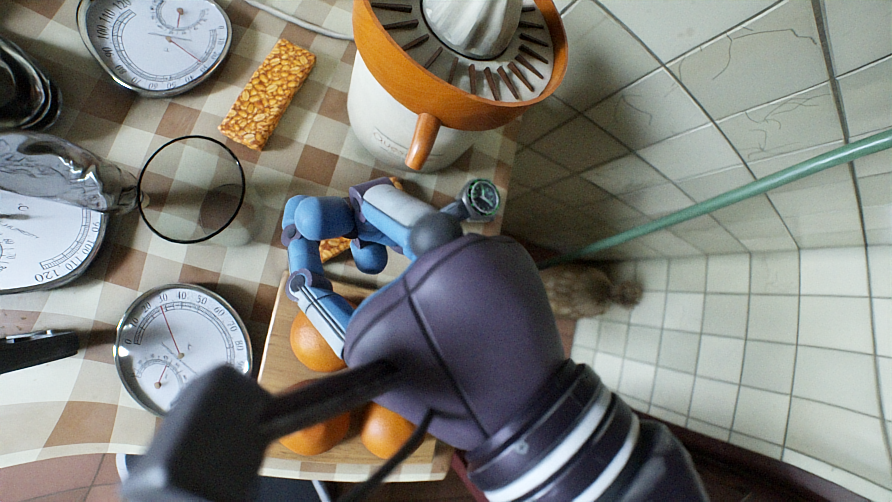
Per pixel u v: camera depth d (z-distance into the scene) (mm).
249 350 223
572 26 302
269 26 248
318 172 269
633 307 973
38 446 157
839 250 575
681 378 910
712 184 529
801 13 198
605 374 1196
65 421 162
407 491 1013
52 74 168
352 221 135
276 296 248
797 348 619
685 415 857
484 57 181
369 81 202
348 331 86
